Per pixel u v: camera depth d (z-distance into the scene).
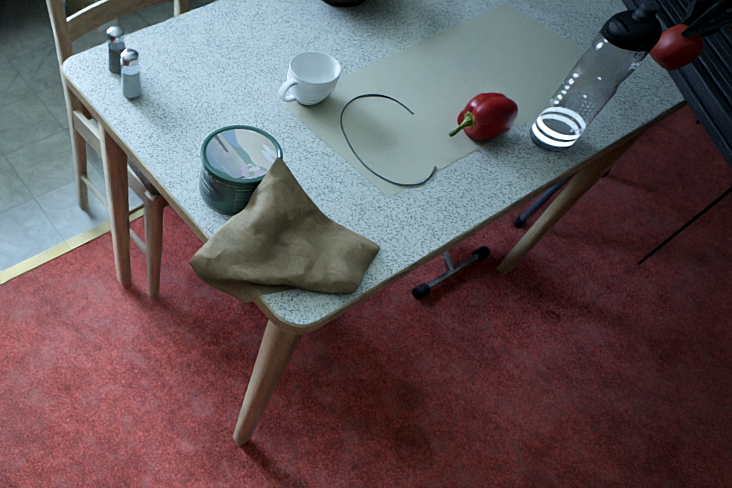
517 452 1.453
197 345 1.622
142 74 1.086
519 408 1.515
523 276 1.737
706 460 1.439
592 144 0.977
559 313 1.668
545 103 1.032
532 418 1.500
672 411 1.507
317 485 1.414
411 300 1.695
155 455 1.457
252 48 1.125
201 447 1.467
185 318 1.669
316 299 0.817
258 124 1.010
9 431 1.493
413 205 0.909
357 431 1.486
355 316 1.668
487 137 0.954
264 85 1.066
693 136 2.050
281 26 1.163
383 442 1.470
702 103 1.005
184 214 0.912
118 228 1.481
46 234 1.836
